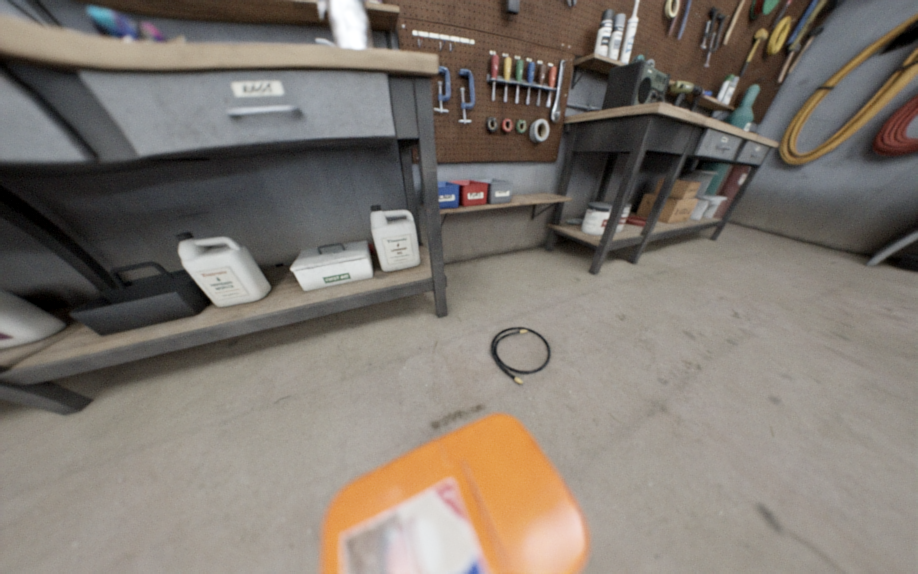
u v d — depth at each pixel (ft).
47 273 2.372
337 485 1.604
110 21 0.979
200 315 2.371
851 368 2.194
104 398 2.117
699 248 5.798
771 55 5.082
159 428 1.885
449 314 3.450
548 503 0.853
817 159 5.837
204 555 1.196
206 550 1.217
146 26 1.005
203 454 1.727
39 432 1.783
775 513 1.258
